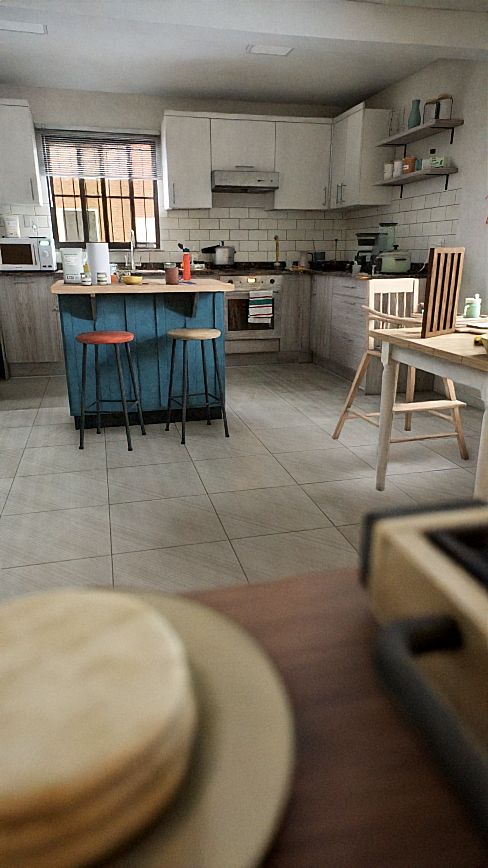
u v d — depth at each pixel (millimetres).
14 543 2199
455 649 232
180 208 5186
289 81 4712
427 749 181
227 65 4306
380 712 262
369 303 3071
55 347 4996
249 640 284
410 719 190
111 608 266
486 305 3878
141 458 3092
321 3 3203
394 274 4255
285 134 5163
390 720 258
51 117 4979
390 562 287
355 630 318
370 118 4716
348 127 4948
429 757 180
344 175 5090
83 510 2474
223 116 4990
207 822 198
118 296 3384
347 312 4656
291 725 233
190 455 3134
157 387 3610
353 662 293
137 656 237
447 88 4136
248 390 4604
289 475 2849
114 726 202
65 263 3303
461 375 1983
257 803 203
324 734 251
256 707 245
